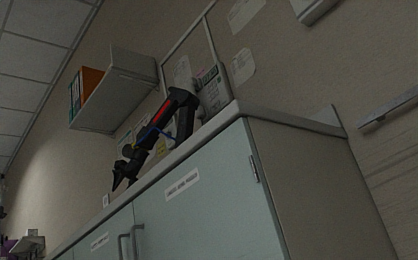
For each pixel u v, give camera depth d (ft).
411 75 3.111
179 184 3.026
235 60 5.018
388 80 3.270
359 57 3.536
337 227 2.600
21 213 13.604
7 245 11.853
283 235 2.189
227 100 4.823
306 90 3.981
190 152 2.965
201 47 5.735
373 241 2.829
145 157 4.749
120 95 6.735
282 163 2.574
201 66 5.655
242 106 2.577
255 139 2.514
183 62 6.088
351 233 2.680
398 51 3.234
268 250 2.181
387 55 3.312
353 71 3.565
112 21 9.012
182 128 4.425
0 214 8.904
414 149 3.001
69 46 10.949
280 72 4.324
